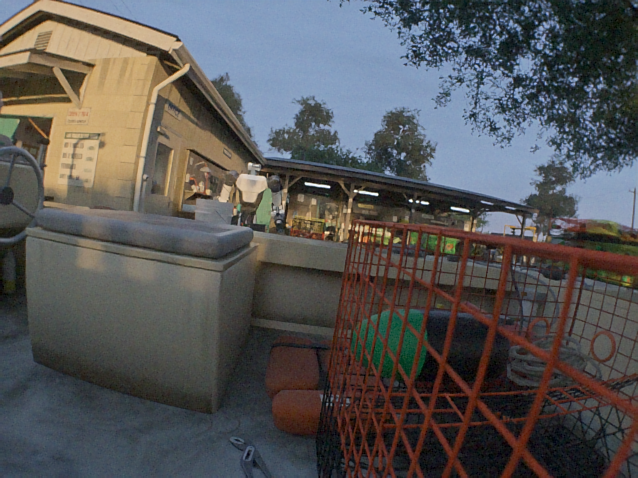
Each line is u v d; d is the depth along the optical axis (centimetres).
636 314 62.5
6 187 74.9
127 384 62.6
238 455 52.9
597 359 51.5
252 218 296.4
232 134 704.7
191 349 63.1
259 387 81.1
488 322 12.8
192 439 54.3
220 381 67.8
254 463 51.5
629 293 95.0
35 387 51.2
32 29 278.9
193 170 467.8
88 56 293.3
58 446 38.6
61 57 239.5
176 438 53.3
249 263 95.1
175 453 48.9
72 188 302.9
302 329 130.9
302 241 122.2
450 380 47.1
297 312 132.7
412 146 2587.2
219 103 452.1
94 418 50.5
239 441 56.7
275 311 131.8
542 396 8.2
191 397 63.8
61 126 295.9
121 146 304.7
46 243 58.9
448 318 49.2
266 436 60.7
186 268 62.0
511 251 11.8
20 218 92.0
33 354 60.1
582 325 83.4
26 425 39.2
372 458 24.0
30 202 96.8
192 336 62.9
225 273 64.2
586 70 434.2
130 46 297.6
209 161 547.5
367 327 34.9
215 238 64.1
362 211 1536.1
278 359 86.5
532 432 64.4
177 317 62.4
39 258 58.9
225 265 63.1
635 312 63.1
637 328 61.1
